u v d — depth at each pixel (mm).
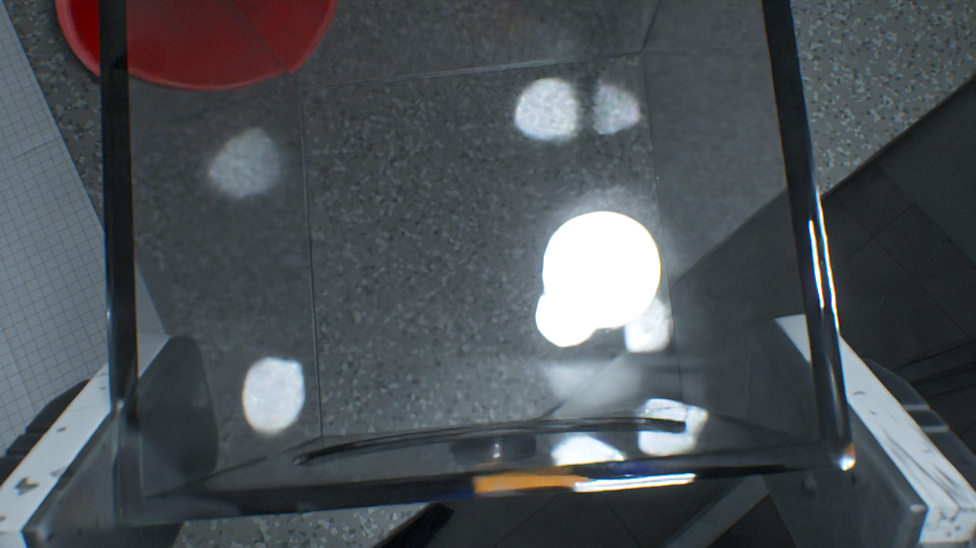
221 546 284
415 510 289
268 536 286
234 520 287
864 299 1273
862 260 1294
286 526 287
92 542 74
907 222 1316
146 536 86
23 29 351
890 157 1315
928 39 358
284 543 285
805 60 353
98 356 304
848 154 338
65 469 73
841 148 339
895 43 357
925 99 348
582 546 1147
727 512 1032
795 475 90
